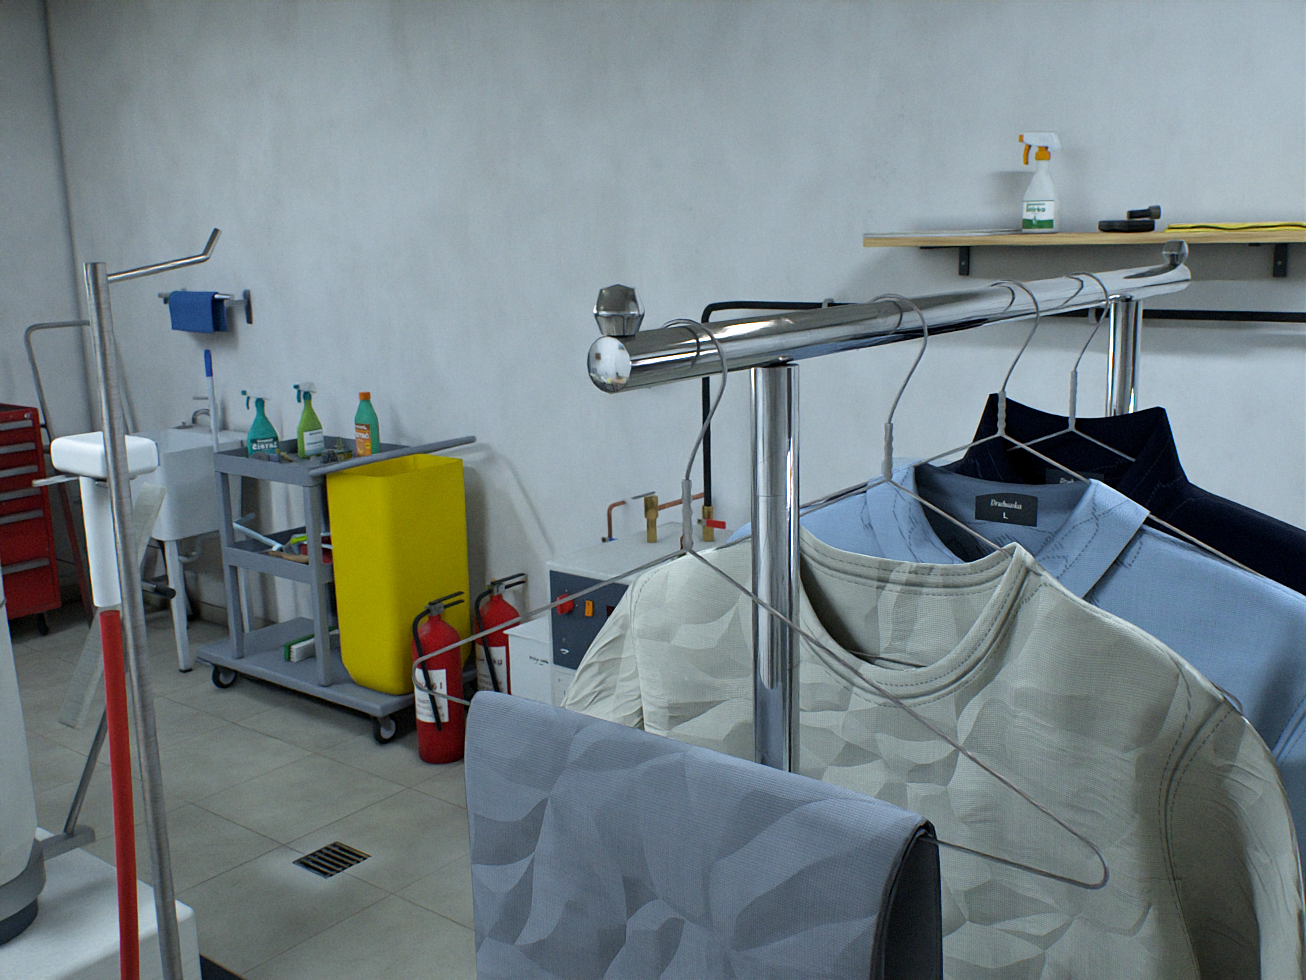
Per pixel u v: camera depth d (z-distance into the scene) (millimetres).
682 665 846
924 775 759
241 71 4837
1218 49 2755
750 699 824
